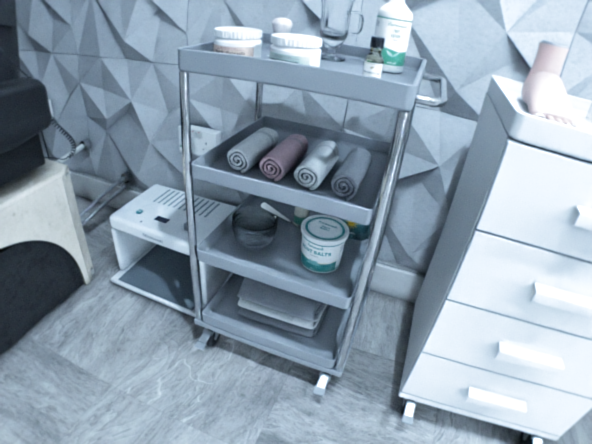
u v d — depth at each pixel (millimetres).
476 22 822
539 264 585
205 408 899
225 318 1011
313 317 938
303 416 909
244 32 628
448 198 1064
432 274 961
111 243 1405
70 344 999
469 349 728
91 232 1449
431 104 579
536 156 507
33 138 898
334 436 868
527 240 574
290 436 860
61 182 999
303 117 1125
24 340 982
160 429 835
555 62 613
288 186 760
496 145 583
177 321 1129
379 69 595
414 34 903
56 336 1014
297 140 833
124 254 1232
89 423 816
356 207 661
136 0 1081
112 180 1557
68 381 900
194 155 1343
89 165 1569
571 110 586
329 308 1080
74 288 1157
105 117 1369
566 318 613
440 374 791
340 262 917
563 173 502
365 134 1085
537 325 644
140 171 1441
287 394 960
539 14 756
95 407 854
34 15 1251
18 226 892
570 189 509
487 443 859
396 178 965
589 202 506
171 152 1355
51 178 964
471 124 956
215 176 735
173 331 1095
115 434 805
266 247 940
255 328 993
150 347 1035
